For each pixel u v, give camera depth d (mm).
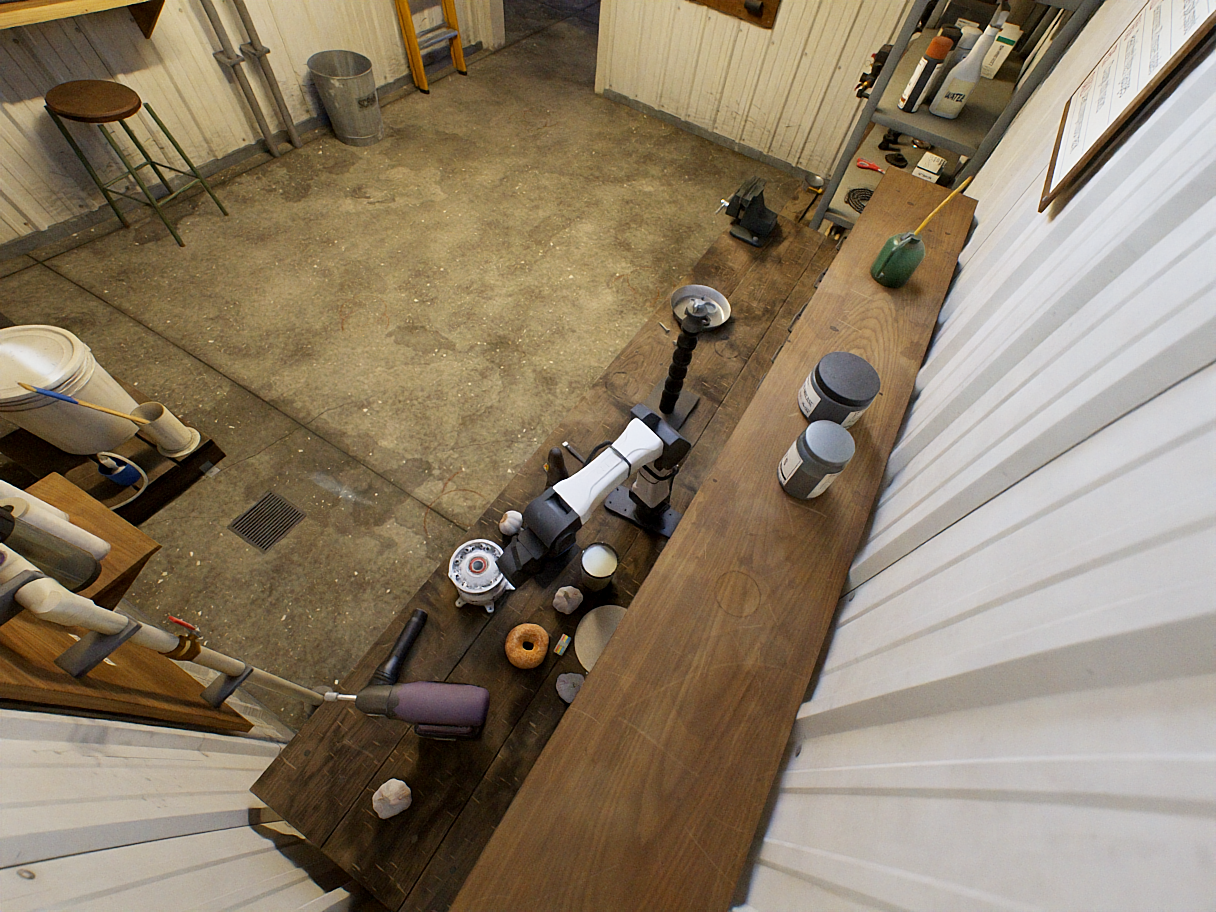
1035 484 484
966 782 365
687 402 1483
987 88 1967
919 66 1697
